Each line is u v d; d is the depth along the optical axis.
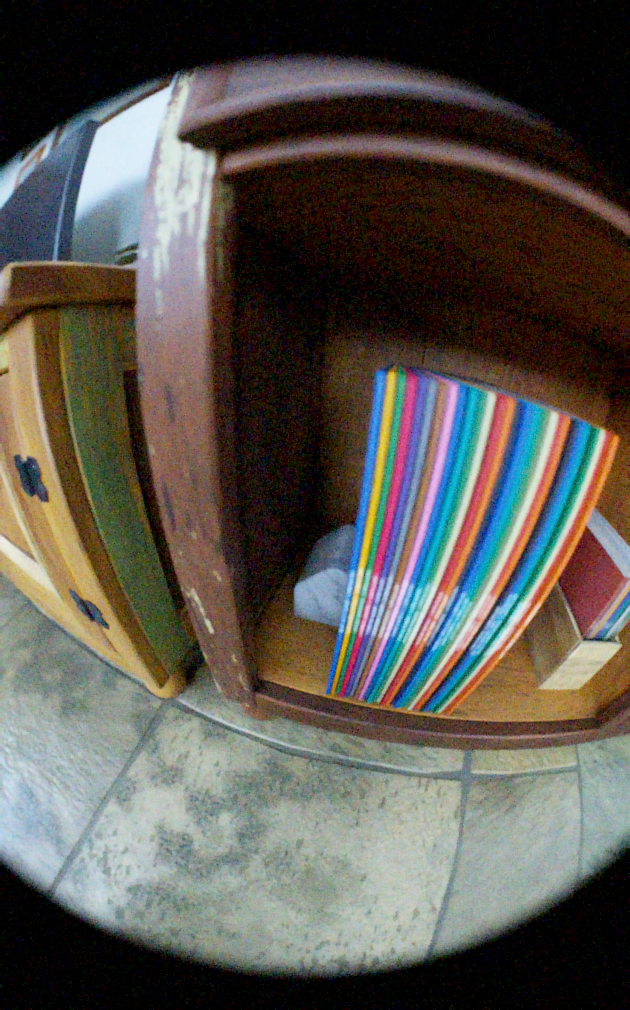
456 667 0.217
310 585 0.353
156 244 0.096
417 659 0.229
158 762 0.289
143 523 0.266
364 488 0.164
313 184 0.097
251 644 0.261
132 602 0.262
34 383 0.126
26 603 0.481
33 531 0.223
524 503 0.138
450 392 0.127
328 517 0.580
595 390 0.307
